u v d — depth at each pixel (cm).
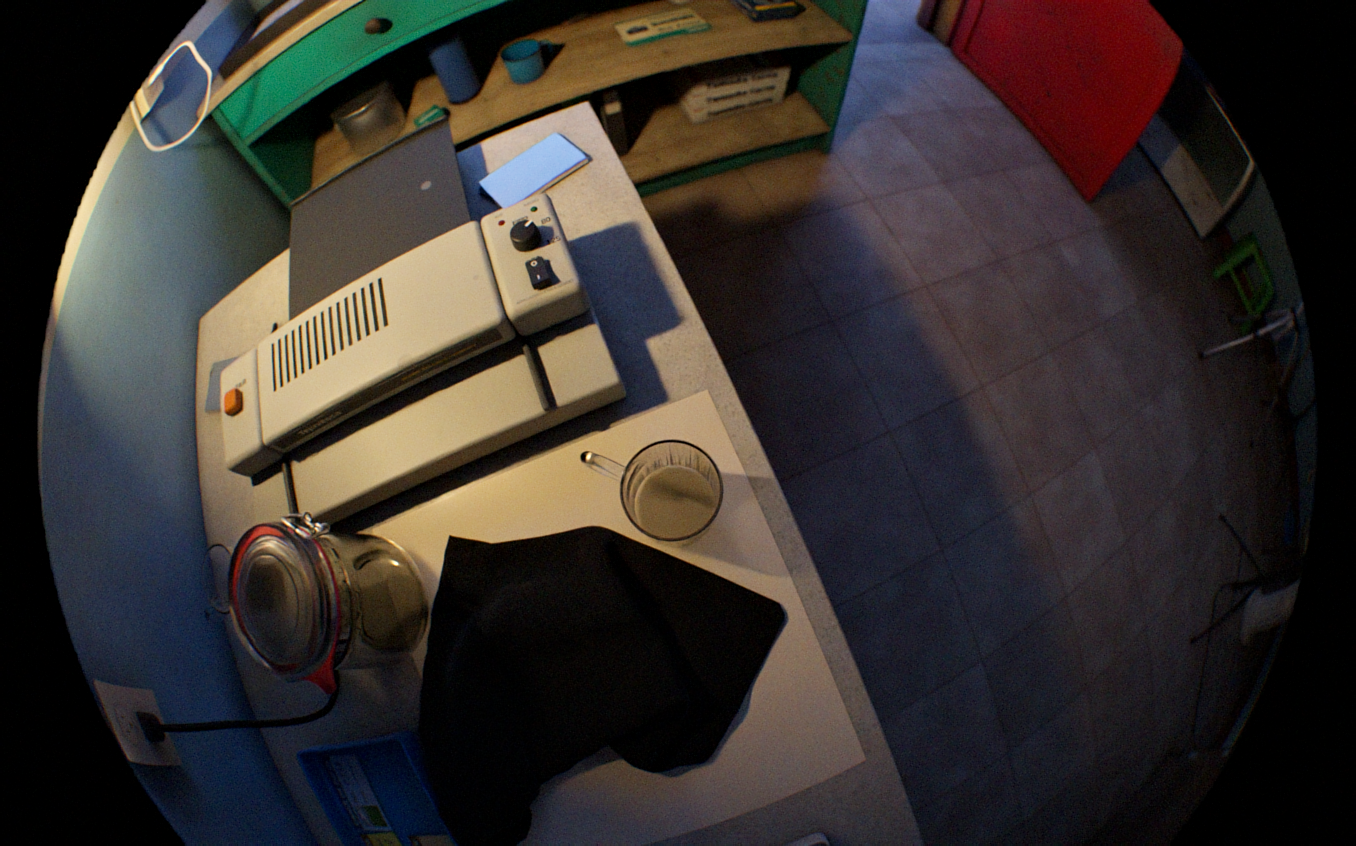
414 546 42.5
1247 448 114.5
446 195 47.0
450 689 37.1
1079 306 129.5
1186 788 54.3
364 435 40.7
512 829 35.0
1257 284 115.7
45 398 11.8
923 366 125.5
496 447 42.9
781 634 40.2
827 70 116.1
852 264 132.8
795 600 40.8
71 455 19.1
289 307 44.7
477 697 36.5
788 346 127.4
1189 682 95.4
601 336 42.2
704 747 37.4
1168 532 110.7
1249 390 120.7
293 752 37.1
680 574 41.4
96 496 23.5
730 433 44.3
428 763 35.7
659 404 45.1
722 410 44.8
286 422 36.6
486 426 40.6
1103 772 92.9
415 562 42.2
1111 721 97.7
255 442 36.3
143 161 30.0
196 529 41.6
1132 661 102.0
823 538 116.2
